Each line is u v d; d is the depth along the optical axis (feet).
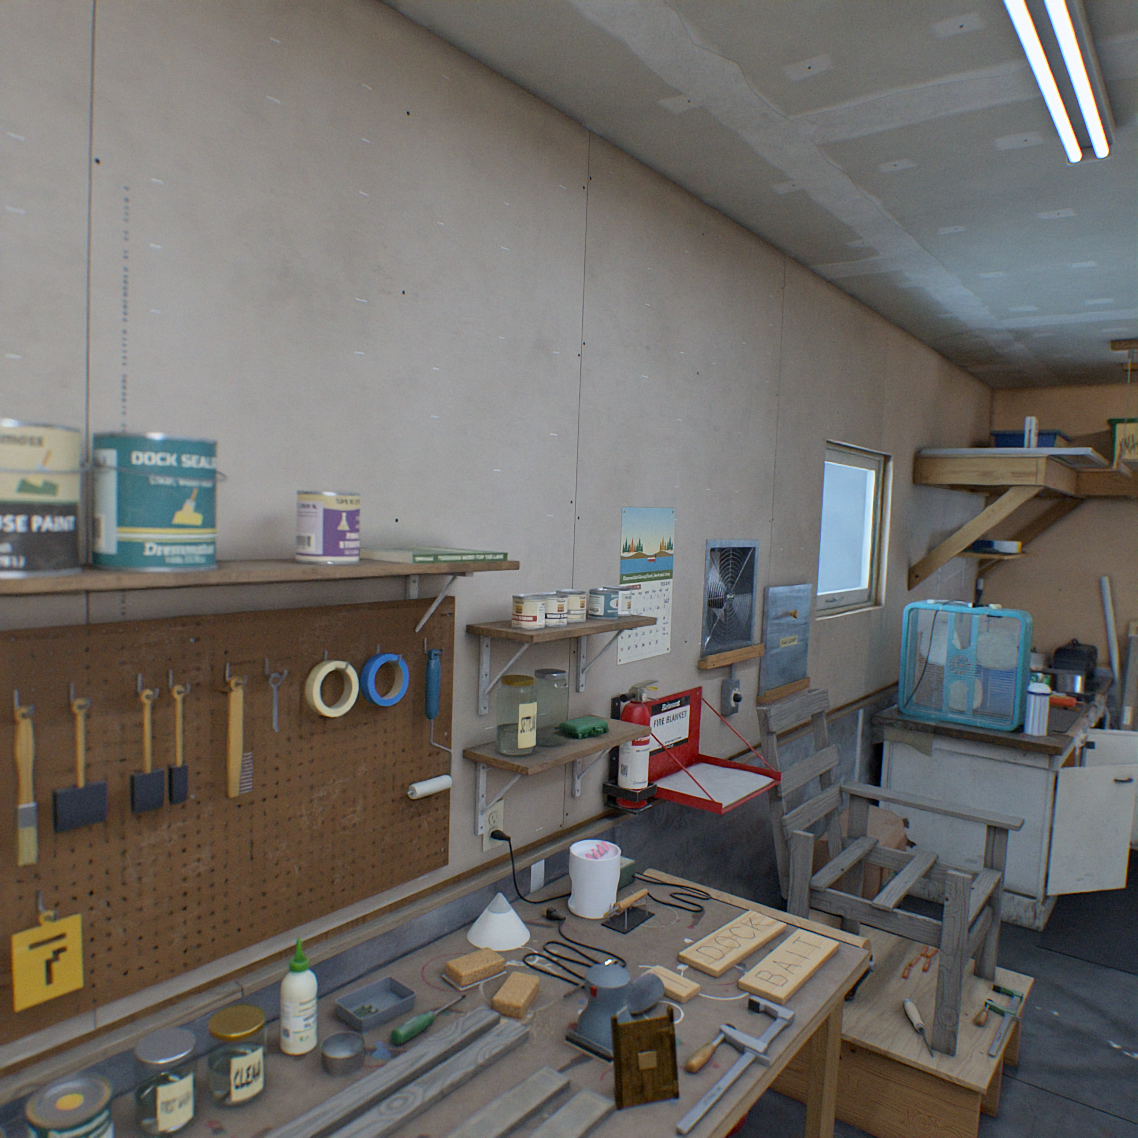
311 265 5.111
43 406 4.007
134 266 4.289
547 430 6.982
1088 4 5.019
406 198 5.643
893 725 13.623
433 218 5.842
